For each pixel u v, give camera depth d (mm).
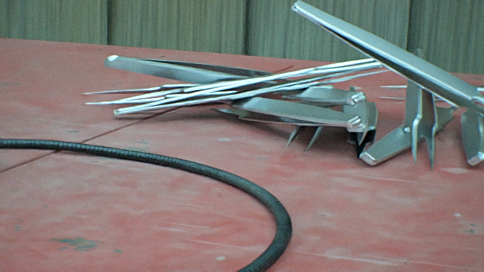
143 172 357
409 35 685
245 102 433
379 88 538
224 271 262
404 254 278
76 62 599
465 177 362
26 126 419
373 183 351
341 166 373
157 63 433
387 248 283
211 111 466
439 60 681
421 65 416
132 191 333
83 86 521
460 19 668
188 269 263
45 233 288
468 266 269
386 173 365
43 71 565
